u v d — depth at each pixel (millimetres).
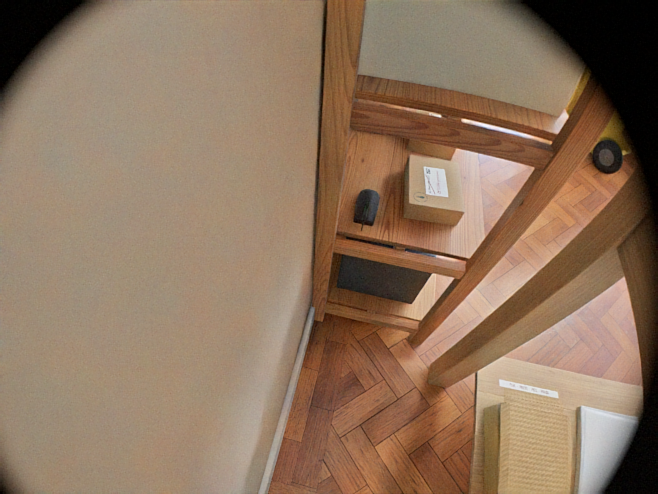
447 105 437
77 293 110
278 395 751
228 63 175
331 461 916
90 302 117
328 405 995
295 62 298
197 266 201
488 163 1574
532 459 656
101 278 121
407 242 724
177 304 187
